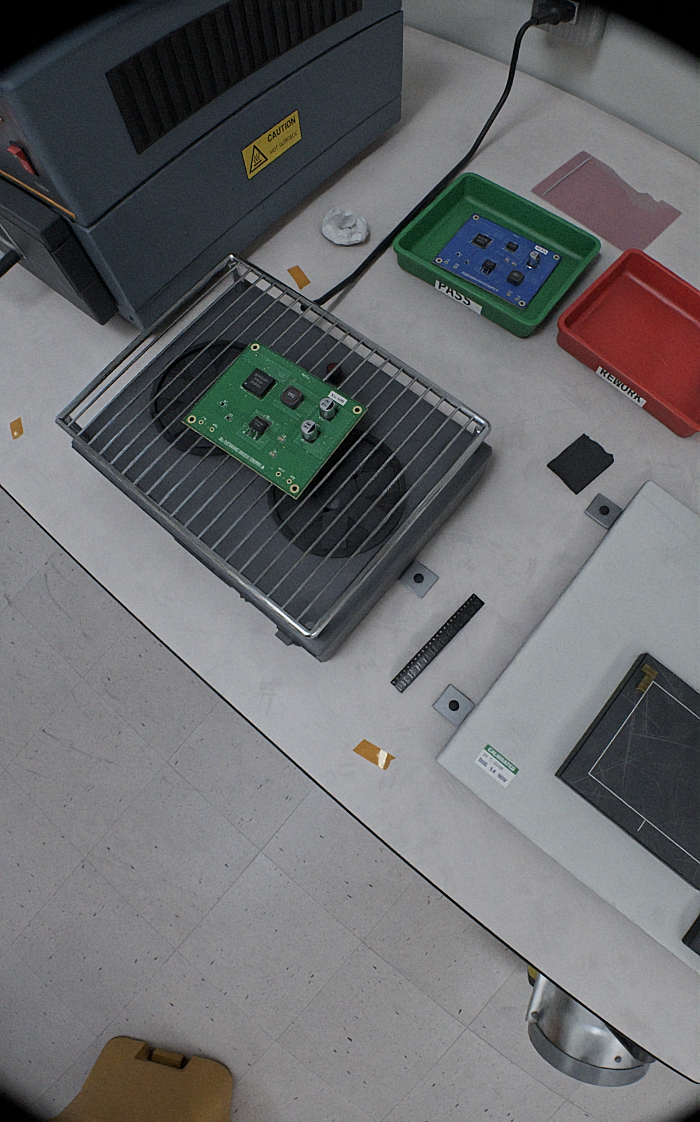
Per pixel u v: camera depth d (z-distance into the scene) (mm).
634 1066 806
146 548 442
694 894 348
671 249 498
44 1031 1121
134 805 1247
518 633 414
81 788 1259
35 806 1252
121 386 480
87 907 1193
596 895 367
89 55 265
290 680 412
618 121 547
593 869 355
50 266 402
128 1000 1139
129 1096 890
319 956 1155
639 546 408
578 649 392
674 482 439
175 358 380
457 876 375
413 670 404
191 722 1289
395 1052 1097
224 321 426
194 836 1226
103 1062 1013
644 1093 1041
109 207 358
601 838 360
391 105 505
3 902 1198
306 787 1244
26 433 473
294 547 378
